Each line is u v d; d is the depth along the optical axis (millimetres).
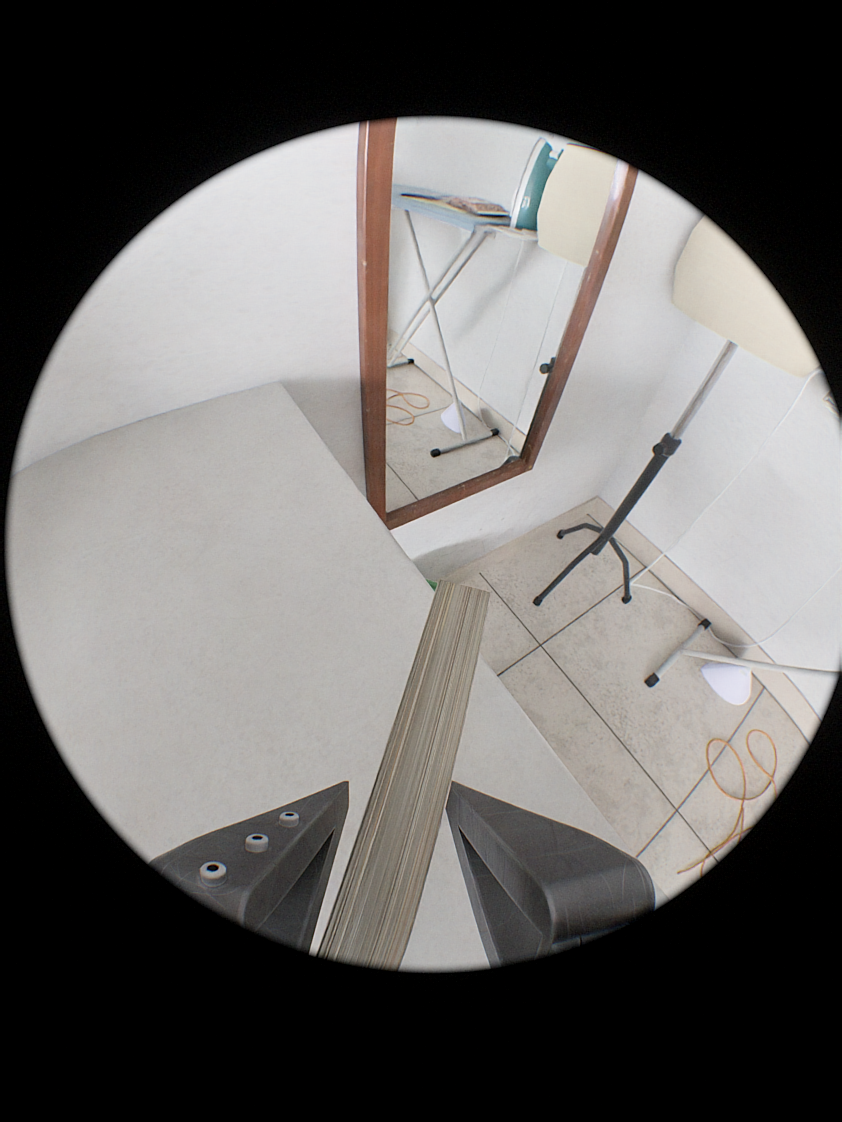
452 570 1138
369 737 206
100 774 171
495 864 72
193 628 233
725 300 523
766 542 964
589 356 747
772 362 527
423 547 926
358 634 244
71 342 269
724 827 817
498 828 78
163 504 294
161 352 332
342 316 415
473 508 931
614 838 183
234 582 257
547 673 1064
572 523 1447
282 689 217
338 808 104
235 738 197
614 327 721
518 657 1086
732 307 519
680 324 862
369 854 93
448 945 147
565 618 1182
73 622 223
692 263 554
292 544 283
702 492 1081
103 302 266
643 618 1210
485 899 80
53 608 226
